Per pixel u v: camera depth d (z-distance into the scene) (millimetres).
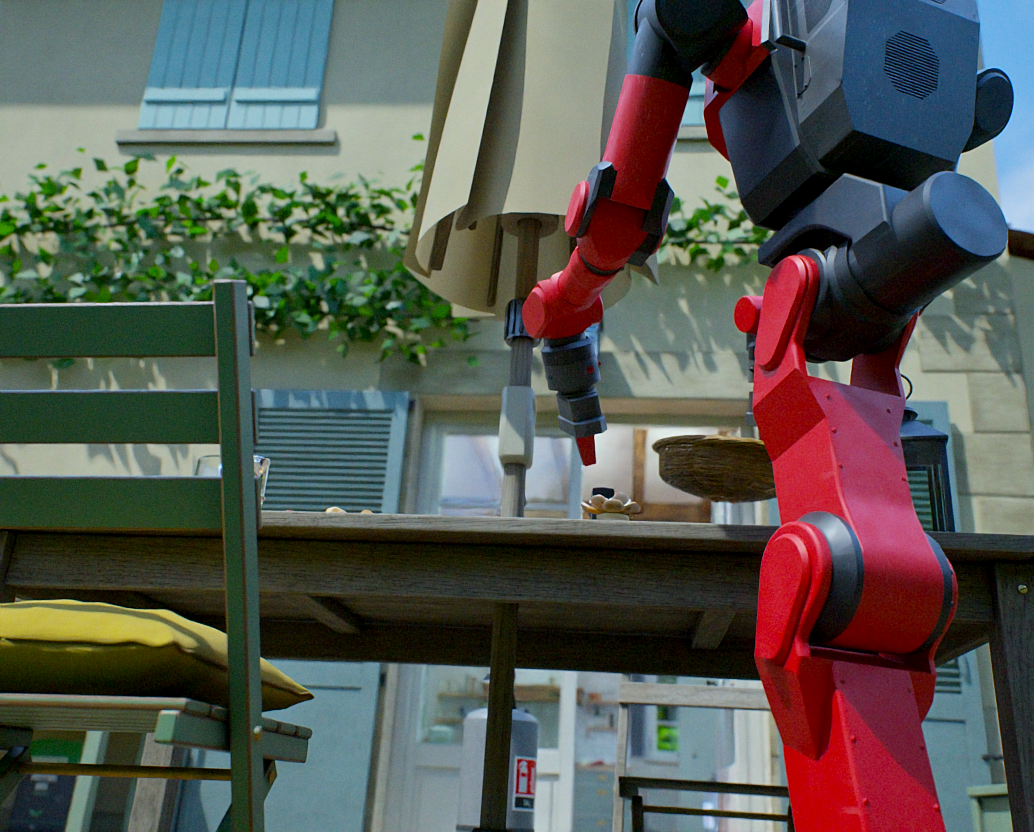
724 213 5180
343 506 4878
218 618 2207
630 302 5176
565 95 1962
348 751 4447
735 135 1388
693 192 5379
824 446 1187
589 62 2007
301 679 4573
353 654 2130
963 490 4661
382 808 4555
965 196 1131
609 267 1470
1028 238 7016
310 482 4934
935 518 1603
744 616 1864
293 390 5106
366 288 5110
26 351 1086
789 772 1138
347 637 2144
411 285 5333
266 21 6034
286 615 2129
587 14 2059
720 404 4985
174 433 1069
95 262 5420
